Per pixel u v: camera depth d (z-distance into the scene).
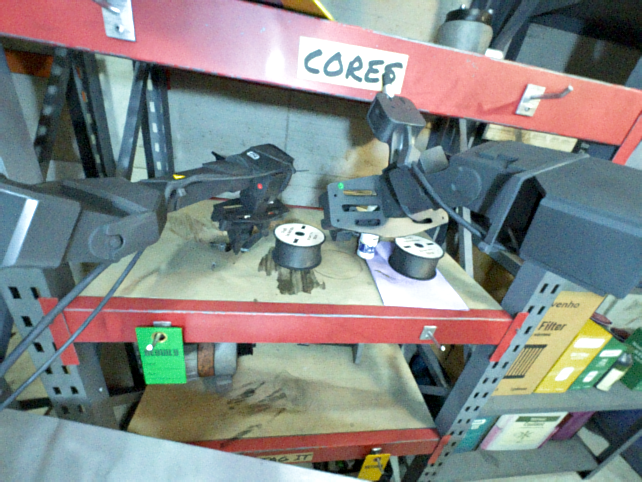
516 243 0.161
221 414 0.673
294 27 0.272
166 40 0.264
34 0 0.240
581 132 0.363
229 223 0.458
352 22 0.684
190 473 0.370
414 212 0.252
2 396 0.481
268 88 0.726
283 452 0.631
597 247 0.123
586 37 0.770
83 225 0.174
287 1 0.246
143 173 0.783
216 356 0.677
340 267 0.592
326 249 0.654
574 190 0.133
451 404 0.680
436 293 0.551
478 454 1.164
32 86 0.661
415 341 0.513
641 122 0.364
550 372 0.900
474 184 0.182
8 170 0.300
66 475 0.350
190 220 0.678
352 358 0.881
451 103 0.324
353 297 0.507
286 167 0.377
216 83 0.706
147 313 0.406
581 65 0.803
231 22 0.264
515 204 0.167
